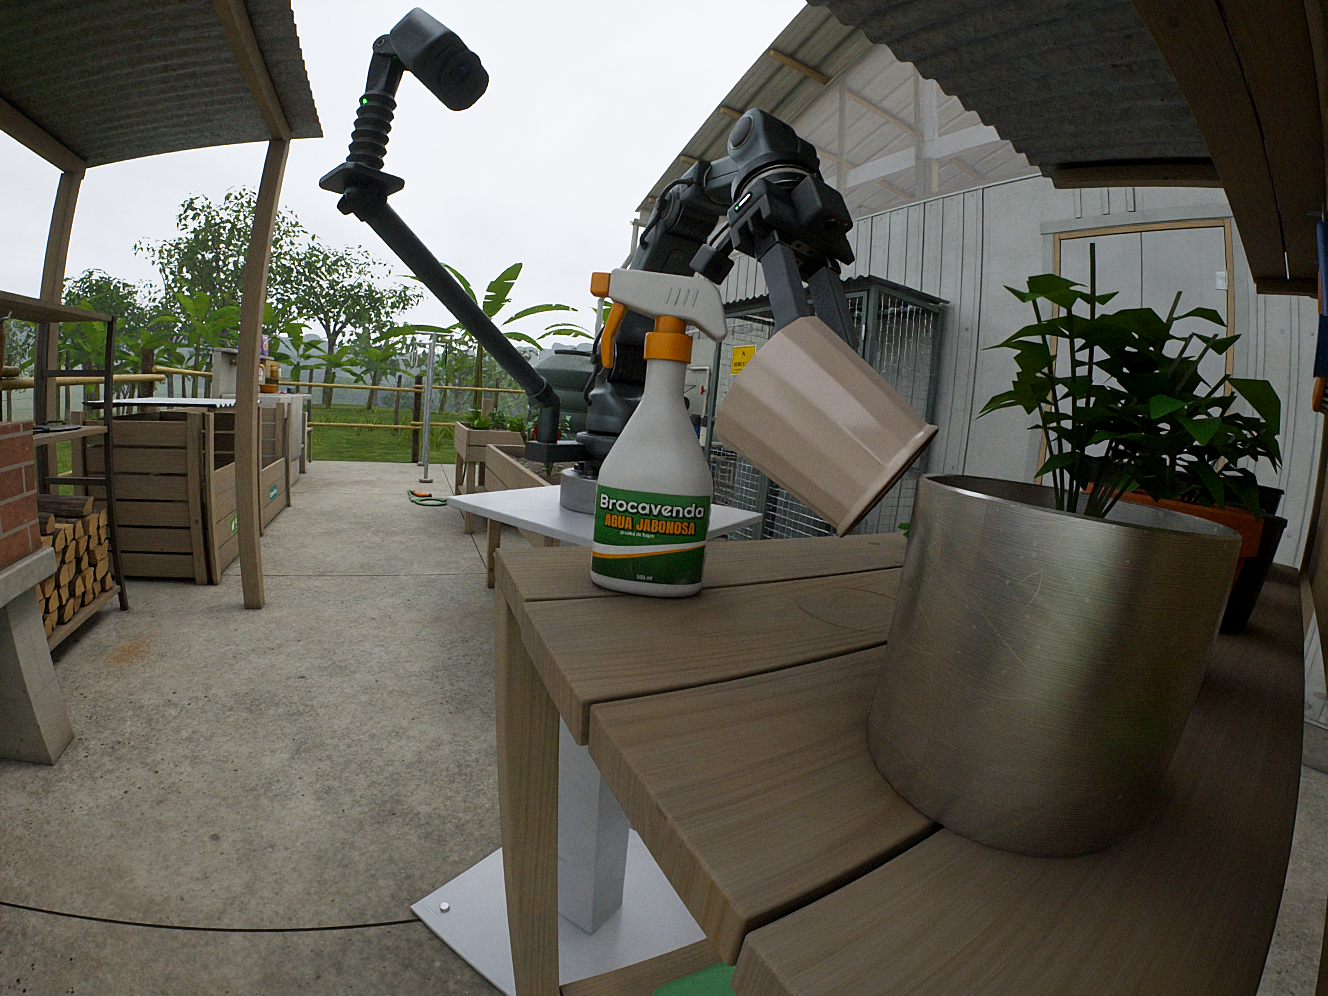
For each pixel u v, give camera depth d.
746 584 0.418
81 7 0.572
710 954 0.612
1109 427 0.148
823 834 0.149
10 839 0.479
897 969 0.095
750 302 3.446
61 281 1.330
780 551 0.527
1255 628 0.321
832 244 0.329
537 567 0.404
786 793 0.171
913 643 0.174
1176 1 0.220
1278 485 1.270
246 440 1.827
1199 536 0.108
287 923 0.667
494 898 0.855
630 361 0.691
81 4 0.565
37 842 0.522
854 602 0.387
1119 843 0.125
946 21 0.643
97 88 0.930
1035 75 0.682
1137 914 0.093
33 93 0.748
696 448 0.360
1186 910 0.087
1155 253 1.684
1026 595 0.134
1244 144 0.342
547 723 0.436
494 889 0.878
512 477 1.961
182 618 1.685
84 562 1.345
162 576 1.941
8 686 0.672
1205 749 0.168
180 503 1.953
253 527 1.888
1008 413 2.438
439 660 1.830
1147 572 0.113
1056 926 0.099
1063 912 0.103
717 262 0.400
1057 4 0.485
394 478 5.464
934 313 2.769
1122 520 0.197
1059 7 0.487
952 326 2.733
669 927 0.837
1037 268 2.233
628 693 0.236
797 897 0.125
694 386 5.177
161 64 0.994
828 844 0.145
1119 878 0.110
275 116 1.475
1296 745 0.148
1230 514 0.202
